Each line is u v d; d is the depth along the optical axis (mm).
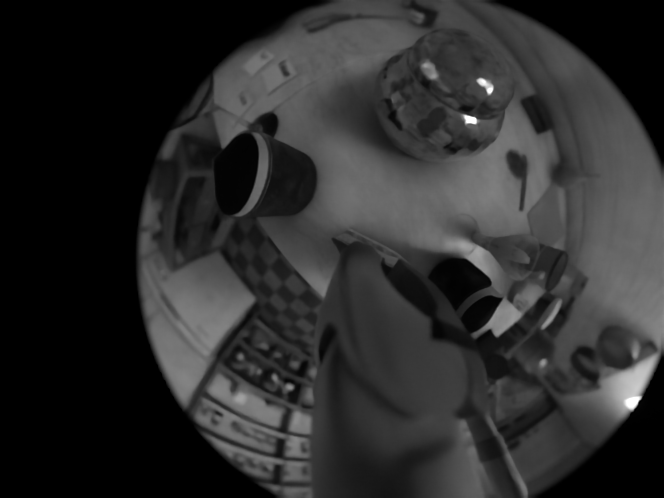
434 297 81
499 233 234
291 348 1130
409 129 79
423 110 62
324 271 189
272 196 77
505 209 217
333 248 181
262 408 432
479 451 66
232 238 671
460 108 56
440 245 215
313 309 1133
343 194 157
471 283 157
